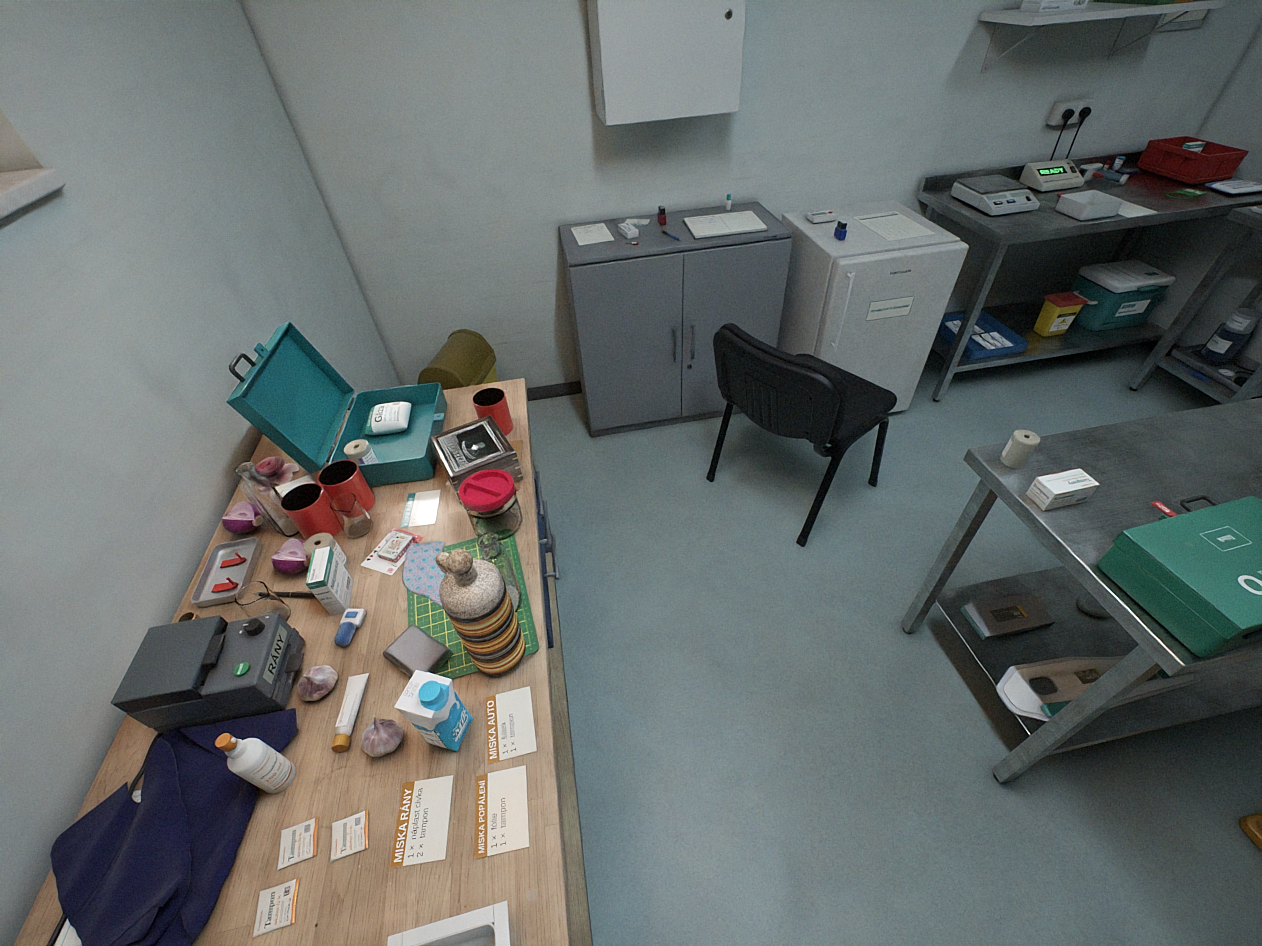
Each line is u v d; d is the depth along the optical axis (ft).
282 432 3.710
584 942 3.923
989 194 7.598
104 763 2.762
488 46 6.378
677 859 4.737
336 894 2.313
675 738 5.467
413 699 2.450
